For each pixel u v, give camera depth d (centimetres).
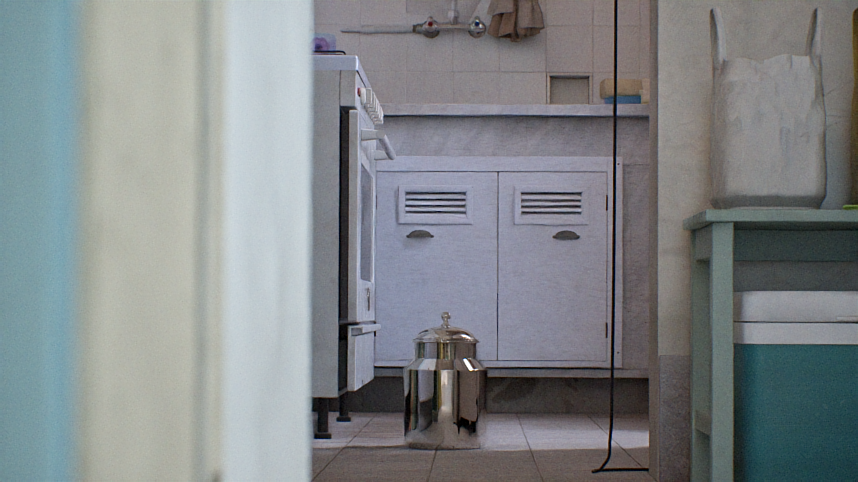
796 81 349.1
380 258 633.1
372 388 642.8
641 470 408.4
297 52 49.6
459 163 633.5
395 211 633.5
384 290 632.8
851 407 345.7
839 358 345.8
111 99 24.4
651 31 401.4
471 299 632.1
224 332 35.4
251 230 39.6
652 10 399.3
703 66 385.6
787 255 375.7
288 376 47.6
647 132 634.7
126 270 25.5
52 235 22.3
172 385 29.4
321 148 504.4
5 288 22.3
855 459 345.6
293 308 48.8
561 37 695.2
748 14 385.7
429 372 468.0
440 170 633.6
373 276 581.5
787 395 345.9
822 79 385.0
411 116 636.7
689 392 382.0
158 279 28.0
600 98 694.2
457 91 695.3
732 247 344.0
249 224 39.3
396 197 633.6
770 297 346.5
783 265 384.1
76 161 23.3
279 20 45.1
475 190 633.1
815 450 345.7
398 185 633.2
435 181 633.5
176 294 29.7
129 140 25.6
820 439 345.7
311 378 502.7
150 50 27.3
